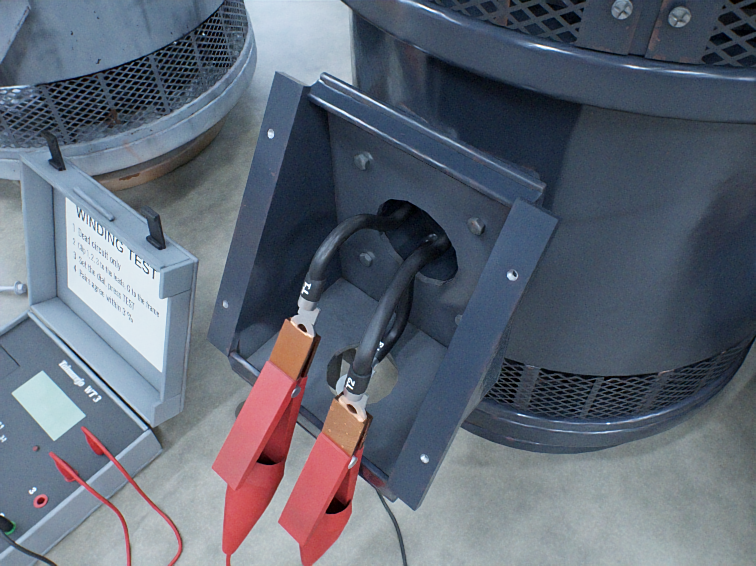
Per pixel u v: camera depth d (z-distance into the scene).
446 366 0.418
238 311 0.520
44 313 0.858
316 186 0.513
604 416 0.677
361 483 0.769
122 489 0.770
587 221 0.465
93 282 0.813
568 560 0.711
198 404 0.838
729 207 0.442
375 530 0.735
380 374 0.861
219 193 1.083
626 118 0.396
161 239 0.658
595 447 0.778
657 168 0.418
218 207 1.063
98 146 0.948
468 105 0.444
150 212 0.639
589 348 0.577
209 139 1.157
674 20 0.307
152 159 1.102
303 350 0.463
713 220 0.451
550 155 0.435
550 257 0.503
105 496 0.753
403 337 0.574
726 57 0.321
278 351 0.475
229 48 1.034
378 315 0.388
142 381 0.802
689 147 0.403
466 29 0.358
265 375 0.480
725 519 0.735
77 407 0.785
